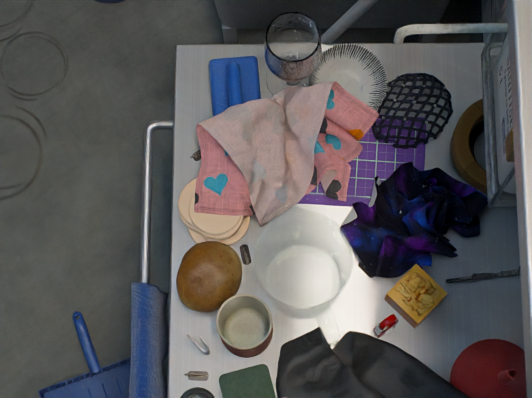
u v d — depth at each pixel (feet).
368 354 4.914
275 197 5.051
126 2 8.589
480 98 5.233
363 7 6.451
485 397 4.764
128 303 8.039
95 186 8.250
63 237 8.165
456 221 5.039
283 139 5.051
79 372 7.931
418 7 7.540
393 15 7.680
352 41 8.469
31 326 8.016
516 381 4.724
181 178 5.177
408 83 5.259
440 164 5.162
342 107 5.079
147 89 8.418
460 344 4.966
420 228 4.874
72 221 8.192
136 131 8.342
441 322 4.991
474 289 5.022
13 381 7.927
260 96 5.131
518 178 2.722
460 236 5.080
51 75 8.463
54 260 8.126
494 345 4.896
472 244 5.070
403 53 5.295
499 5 7.307
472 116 5.050
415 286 4.764
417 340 4.974
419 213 4.891
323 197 5.129
